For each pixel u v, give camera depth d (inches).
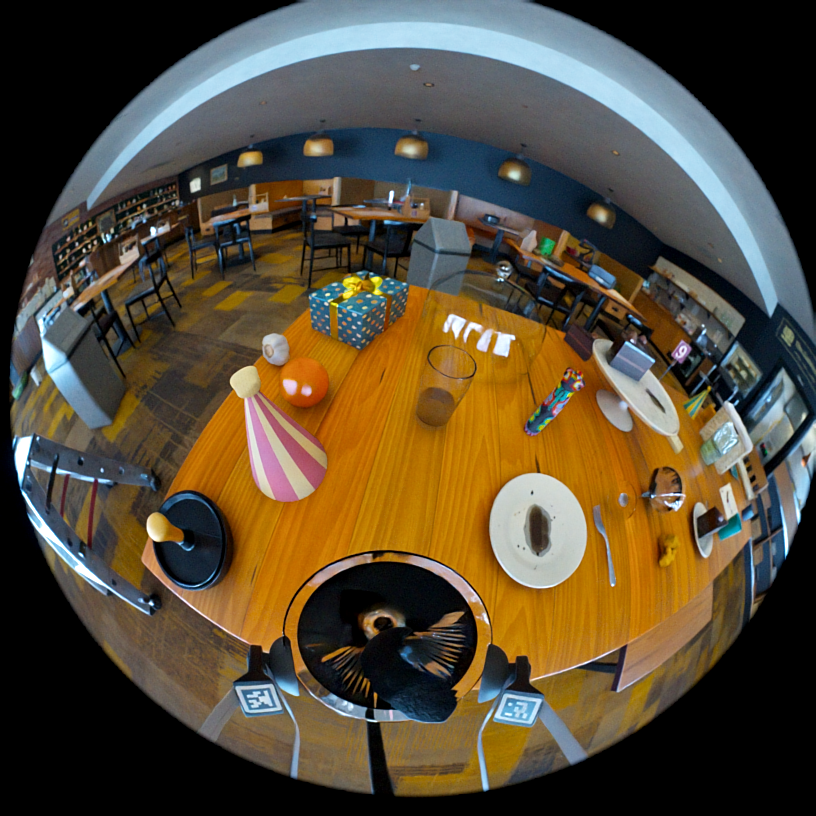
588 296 99.94
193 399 41.85
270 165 150.42
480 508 11.58
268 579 7.19
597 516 11.68
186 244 138.31
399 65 31.12
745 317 47.87
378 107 79.20
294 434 9.26
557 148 81.43
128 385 37.12
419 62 28.47
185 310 64.35
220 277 85.61
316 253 115.37
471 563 9.49
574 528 10.58
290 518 9.47
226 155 128.33
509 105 50.97
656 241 133.82
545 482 12.42
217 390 45.29
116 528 15.71
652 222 104.04
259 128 85.62
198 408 40.81
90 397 20.08
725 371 67.20
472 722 10.56
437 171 155.93
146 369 42.68
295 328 19.06
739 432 12.64
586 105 25.78
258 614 5.86
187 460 9.53
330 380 15.79
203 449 10.32
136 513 20.72
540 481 12.43
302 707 9.88
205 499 8.09
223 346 55.16
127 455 26.56
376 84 47.94
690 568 7.34
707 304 88.29
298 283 86.22
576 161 87.14
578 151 70.51
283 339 14.95
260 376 14.83
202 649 10.89
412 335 21.02
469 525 10.86
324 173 162.95
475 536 10.48
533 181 143.74
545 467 13.93
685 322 113.28
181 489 8.35
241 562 7.28
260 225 140.73
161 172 81.37
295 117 81.72
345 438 13.09
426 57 24.75
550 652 5.84
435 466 12.93
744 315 48.61
